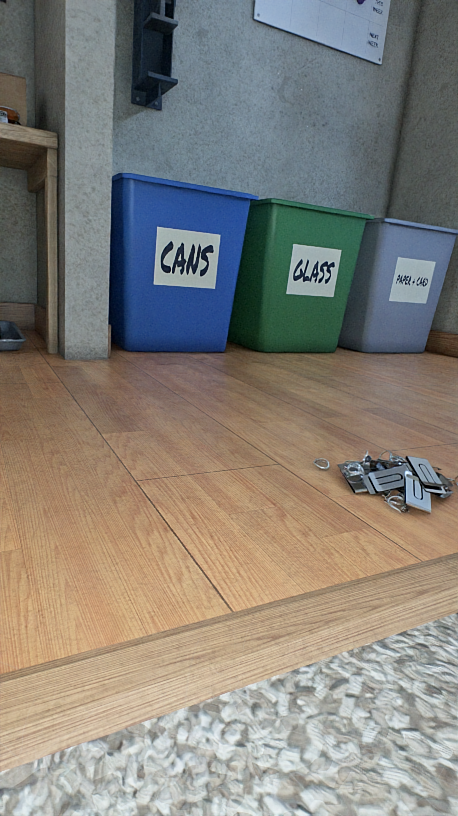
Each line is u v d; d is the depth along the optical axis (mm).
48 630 322
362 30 1821
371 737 268
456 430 871
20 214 1492
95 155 1089
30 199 1493
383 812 231
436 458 717
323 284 1559
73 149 1066
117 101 1529
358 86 1887
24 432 674
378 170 2030
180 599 364
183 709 275
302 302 1546
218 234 1352
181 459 629
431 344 1928
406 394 1127
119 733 258
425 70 1910
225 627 333
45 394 867
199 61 1606
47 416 750
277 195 1856
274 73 1727
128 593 365
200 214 1311
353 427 834
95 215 1121
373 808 232
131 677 286
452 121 1816
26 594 354
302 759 253
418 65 1937
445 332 1870
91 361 1181
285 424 817
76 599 354
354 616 355
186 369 1187
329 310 1603
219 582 387
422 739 270
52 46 1141
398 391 1152
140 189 1224
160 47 1538
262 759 251
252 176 1792
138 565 400
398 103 1988
